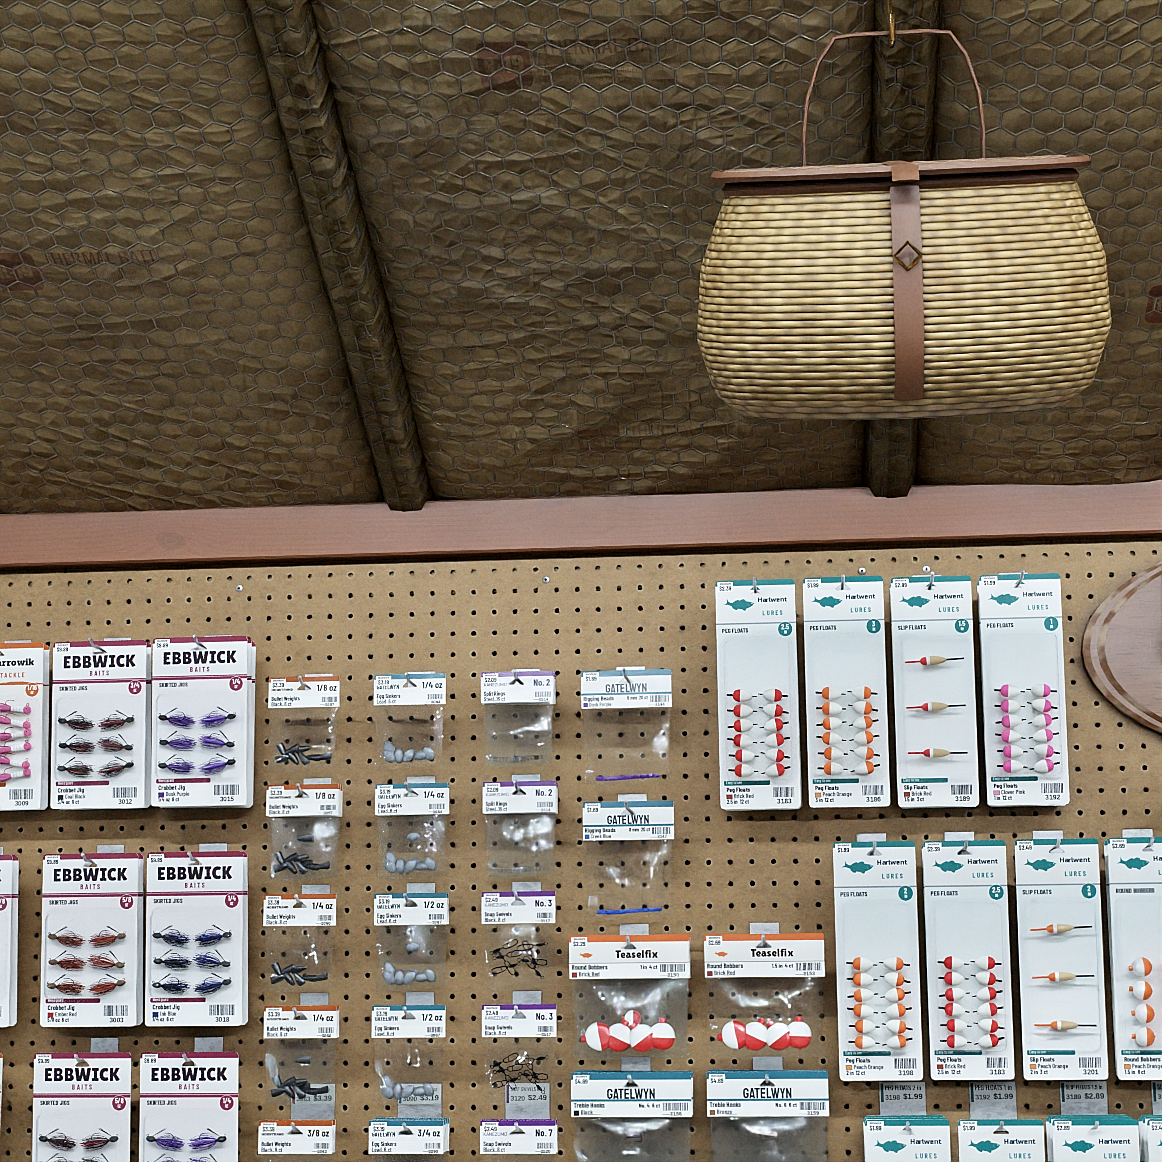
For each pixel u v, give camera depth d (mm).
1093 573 2418
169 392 2372
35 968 2462
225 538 2528
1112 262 2144
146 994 2375
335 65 1986
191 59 1981
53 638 2532
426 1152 2294
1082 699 2393
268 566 2547
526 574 2486
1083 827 2367
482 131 2040
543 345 2288
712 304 1753
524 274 2200
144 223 2159
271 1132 2315
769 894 2390
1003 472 2424
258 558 2521
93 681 2453
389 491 2482
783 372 1727
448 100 2006
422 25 1938
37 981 2459
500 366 2319
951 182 1695
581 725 2447
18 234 2180
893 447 2379
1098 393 2309
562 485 2480
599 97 1997
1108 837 2362
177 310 2262
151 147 2073
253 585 2519
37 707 2455
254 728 2487
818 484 2467
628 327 2256
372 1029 2335
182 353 2317
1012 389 1716
